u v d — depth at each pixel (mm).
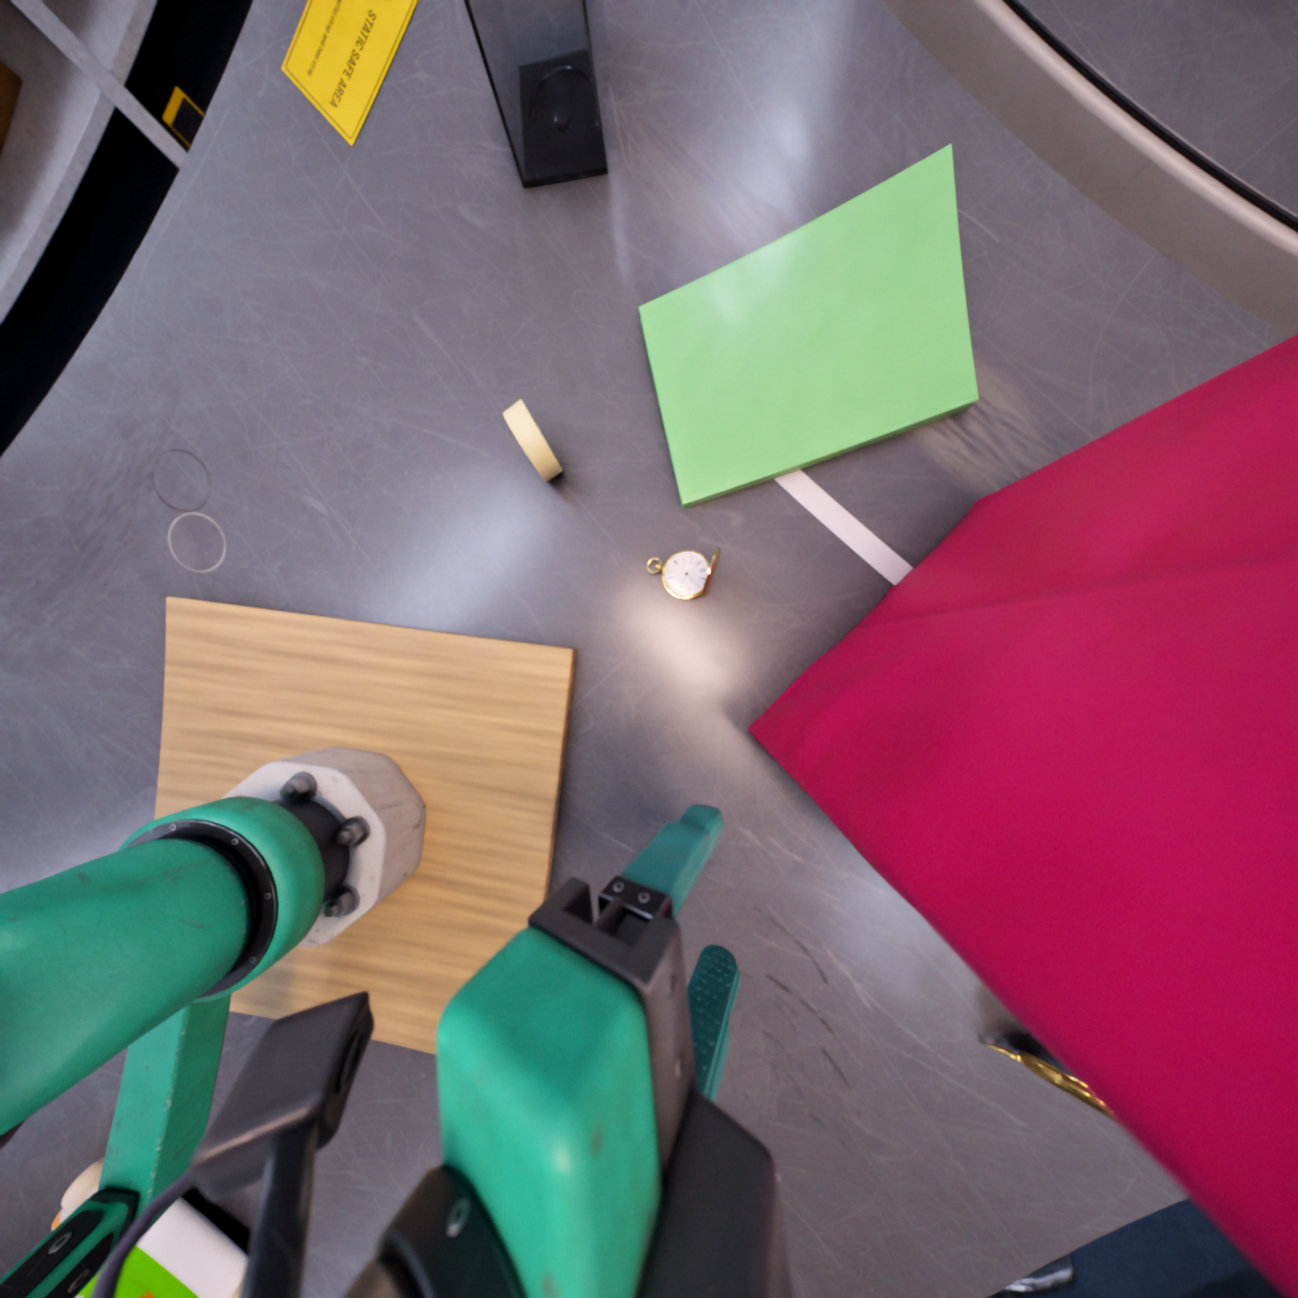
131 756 394
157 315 357
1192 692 86
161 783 371
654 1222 75
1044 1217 294
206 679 358
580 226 299
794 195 276
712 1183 78
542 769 315
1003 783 98
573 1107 62
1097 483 165
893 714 157
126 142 1305
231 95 333
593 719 322
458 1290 62
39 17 941
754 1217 74
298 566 355
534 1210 60
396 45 311
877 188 260
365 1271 71
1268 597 91
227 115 335
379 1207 379
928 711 140
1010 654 130
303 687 345
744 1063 319
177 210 347
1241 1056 54
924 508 274
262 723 353
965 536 234
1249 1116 52
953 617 179
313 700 344
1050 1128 289
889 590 278
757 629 296
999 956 77
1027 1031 287
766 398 276
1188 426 150
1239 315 248
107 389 369
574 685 323
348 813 292
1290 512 102
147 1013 203
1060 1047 66
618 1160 66
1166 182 257
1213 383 163
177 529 370
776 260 271
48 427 380
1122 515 140
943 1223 304
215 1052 289
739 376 278
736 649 299
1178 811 73
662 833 149
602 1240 62
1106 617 116
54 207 1142
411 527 336
